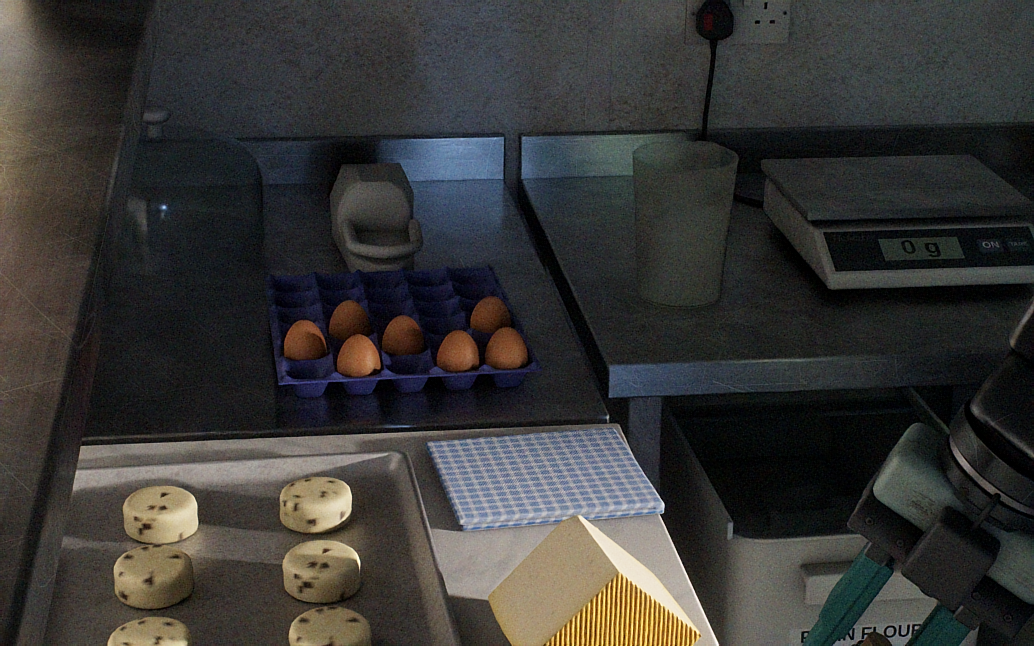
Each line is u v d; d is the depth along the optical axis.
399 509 1.658
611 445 1.768
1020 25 2.659
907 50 2.648
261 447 1.777
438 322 2.025
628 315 2.120
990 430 0.894
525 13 2.555
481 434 1.813
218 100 2.538
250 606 1.496
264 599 1.507
